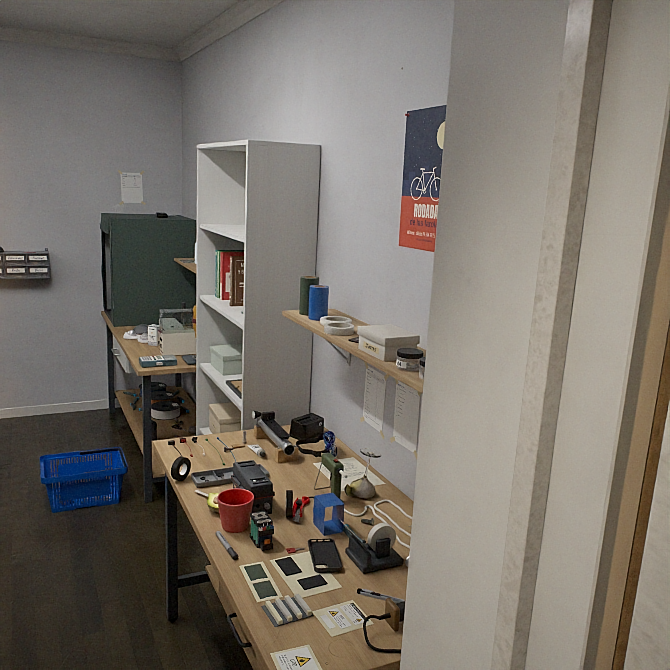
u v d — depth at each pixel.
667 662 0.327
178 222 4.402
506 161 0.456
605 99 0.378
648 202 0.356
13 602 2.772
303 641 1.497
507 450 0.471
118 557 3.131
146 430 3.563
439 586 0.560
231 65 3.709
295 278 2.774
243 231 3.024
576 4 0.375
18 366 4.739
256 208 2.636
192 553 3.195
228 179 3.348
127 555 3.151
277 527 1.978
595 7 0.365
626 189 0.368
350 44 2.424
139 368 3.492
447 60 1.898
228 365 3.305
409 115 2.091
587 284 0.397
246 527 1.951
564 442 0.421
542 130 0.424
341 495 2.199
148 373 3.467
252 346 2.762
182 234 4.431
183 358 3.670
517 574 0.447
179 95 4.786
